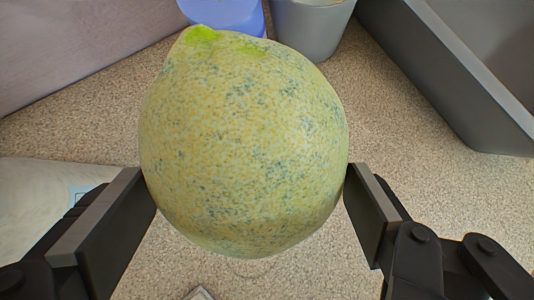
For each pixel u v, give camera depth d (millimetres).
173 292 280
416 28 290
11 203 167
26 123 303
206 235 77
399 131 366
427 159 361
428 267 64
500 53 424
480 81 240
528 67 424
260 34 285
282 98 71
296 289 296
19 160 190
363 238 93
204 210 69
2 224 162
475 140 342
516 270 67
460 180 359
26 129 302
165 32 351
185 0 234
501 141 297
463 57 245
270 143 68
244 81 69
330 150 82
